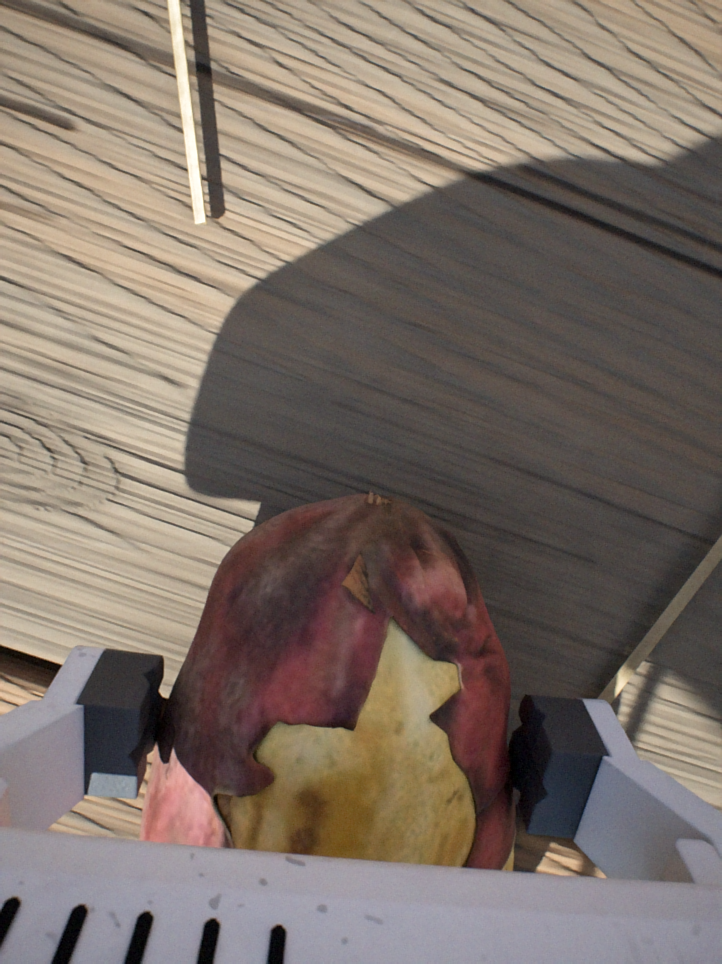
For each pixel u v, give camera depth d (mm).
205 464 155
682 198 156
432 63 150
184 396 154
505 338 157
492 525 161
